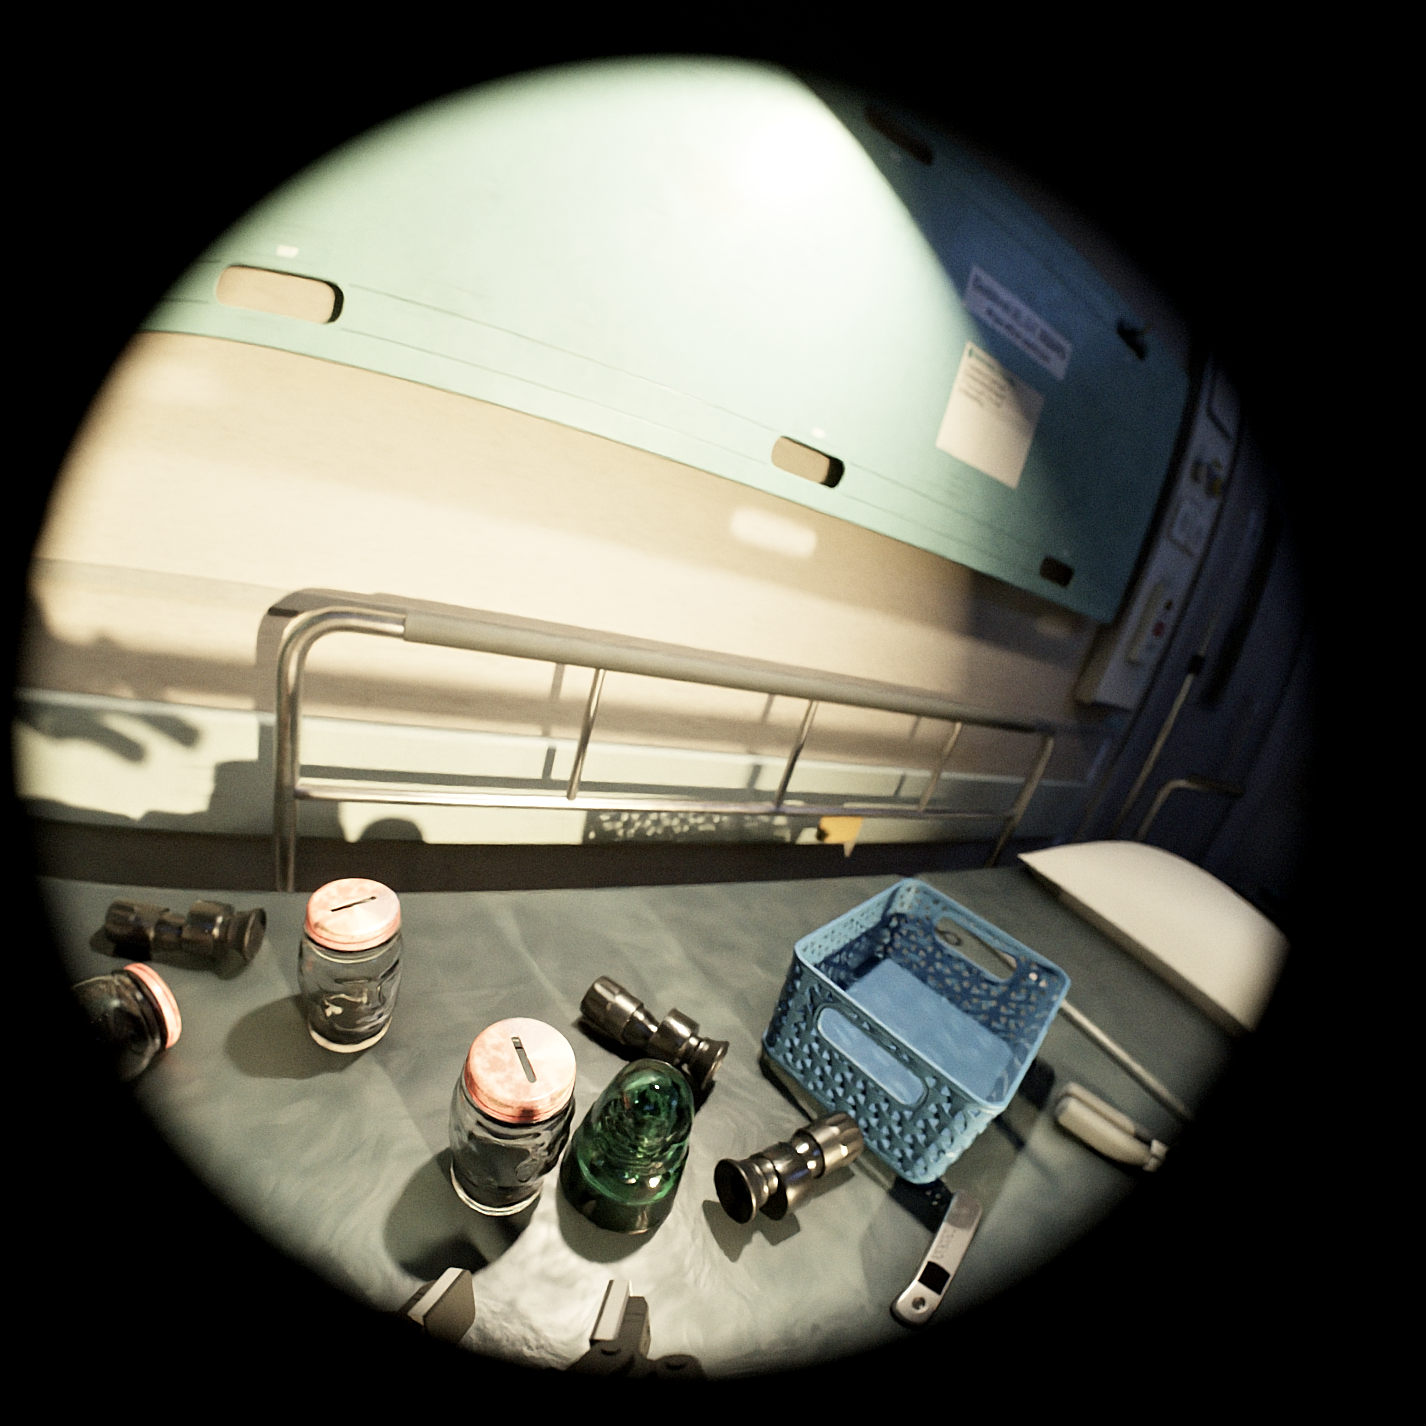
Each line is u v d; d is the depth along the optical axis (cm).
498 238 49.6
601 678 65.3
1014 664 110.2
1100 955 83.1
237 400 49.4
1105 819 160.9
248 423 50.7
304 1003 43.0
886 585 89.5
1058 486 91.0
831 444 71.7
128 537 49.7
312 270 44.7
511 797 67.1
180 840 62.7
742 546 77.1
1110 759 142.8
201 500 51.5
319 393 52.2
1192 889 85.7
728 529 75.3
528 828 78.4
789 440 73.6
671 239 55.4
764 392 65.8
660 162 51.7
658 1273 32.0
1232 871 249.1
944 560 92.3
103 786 54.8
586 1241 32.9
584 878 88.8
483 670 69.9
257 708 61.1
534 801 68.2
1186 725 162.1
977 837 124.8
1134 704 128.4
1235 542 135.9
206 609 55.3
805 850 106.6
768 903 75.1
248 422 50.6
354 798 59.2
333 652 62.2
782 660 87.3
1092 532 99.0
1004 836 115.0
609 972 56.4
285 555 56.7
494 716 72.7
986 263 70.0
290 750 54.5
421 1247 29.6
